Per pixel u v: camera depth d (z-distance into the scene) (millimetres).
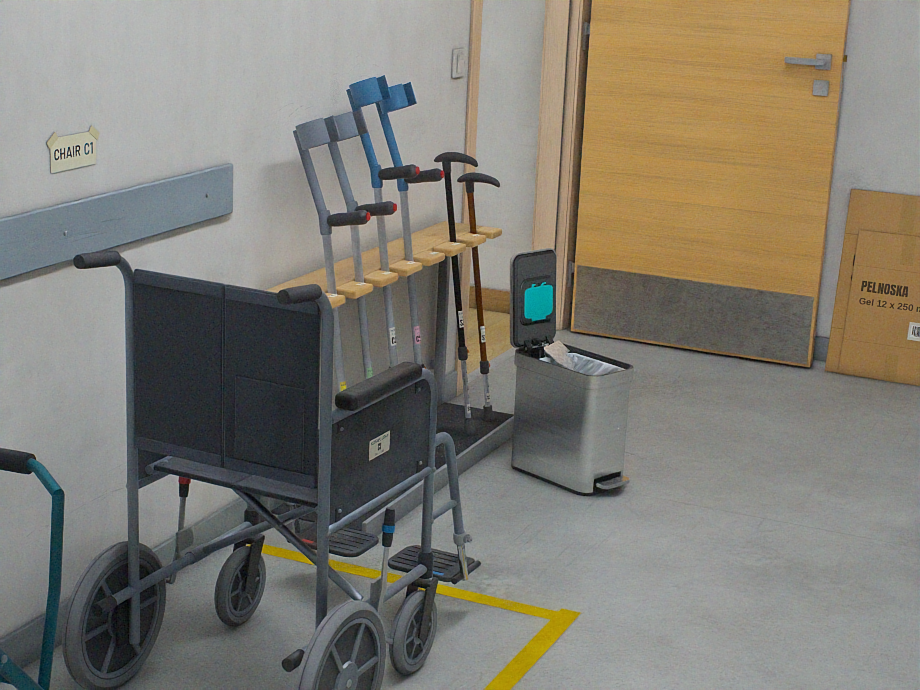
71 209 3295
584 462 4478
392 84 4592
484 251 6438
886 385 5695
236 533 3376
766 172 5743
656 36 5793
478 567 3994
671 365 5824
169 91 3579
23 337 3237
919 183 5688
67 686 3315
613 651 3578
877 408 5425
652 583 3945
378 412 3117
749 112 5719
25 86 3128
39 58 3154
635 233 5996
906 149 5679
